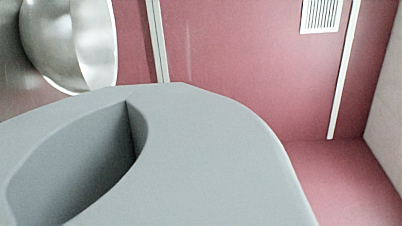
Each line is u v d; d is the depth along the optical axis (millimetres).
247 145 59
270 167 53
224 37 2818
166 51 2879
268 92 3132
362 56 2943
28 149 62
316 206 2793
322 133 3420
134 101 88
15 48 562
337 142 3414
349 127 3384
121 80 3029
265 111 3252
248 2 2658
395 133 2847
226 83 3068
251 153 57
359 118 3323
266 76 3036
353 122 3349
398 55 2737
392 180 2938
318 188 2946
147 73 2995
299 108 3241
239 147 59
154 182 51
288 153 3324
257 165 54
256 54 2912
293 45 2872
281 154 56
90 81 714
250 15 2717
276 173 51
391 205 2760
